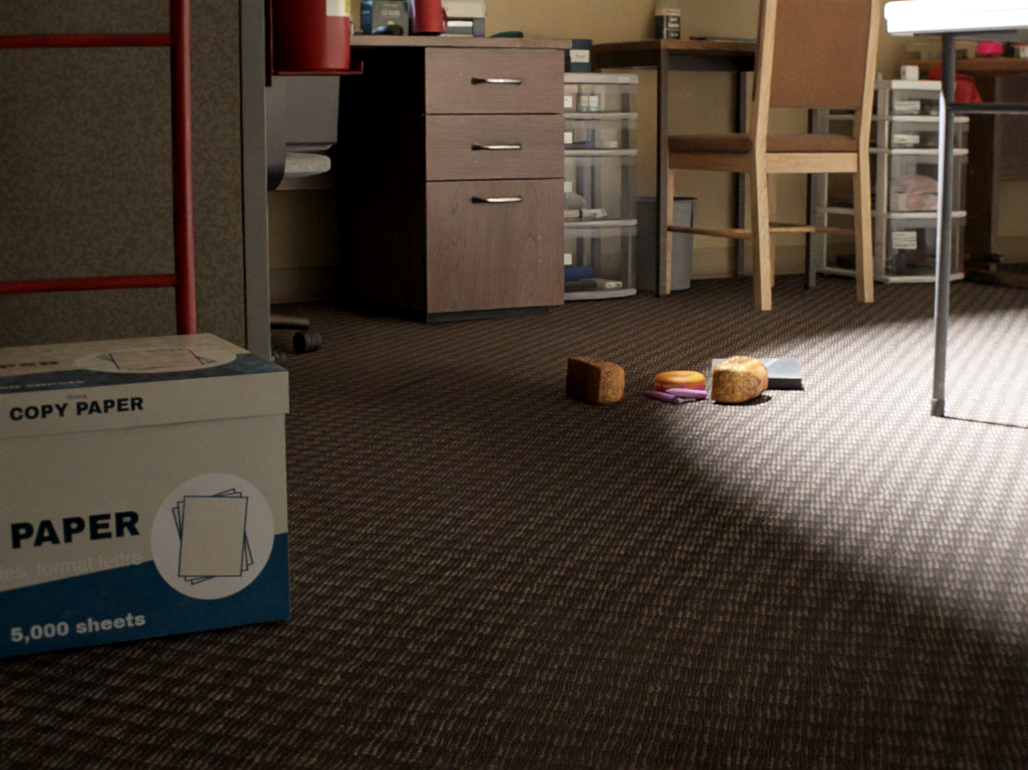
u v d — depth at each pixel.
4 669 1.550
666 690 1.505
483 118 4.112
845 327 4.079
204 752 1.352
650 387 3.185
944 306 2.824
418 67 4.052
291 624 1.704
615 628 1.690
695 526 2.109
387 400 3.048
